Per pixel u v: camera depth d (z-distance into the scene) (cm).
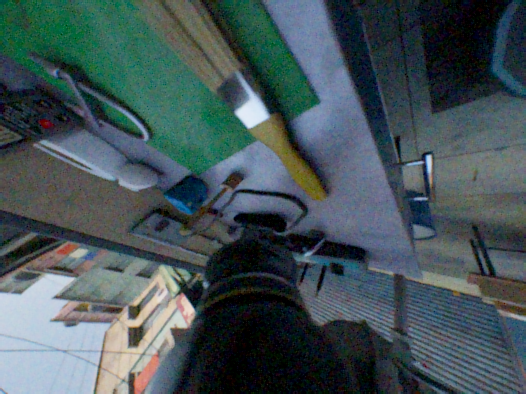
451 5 37.1
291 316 5.2
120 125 17.9
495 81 32.9
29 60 13.1
